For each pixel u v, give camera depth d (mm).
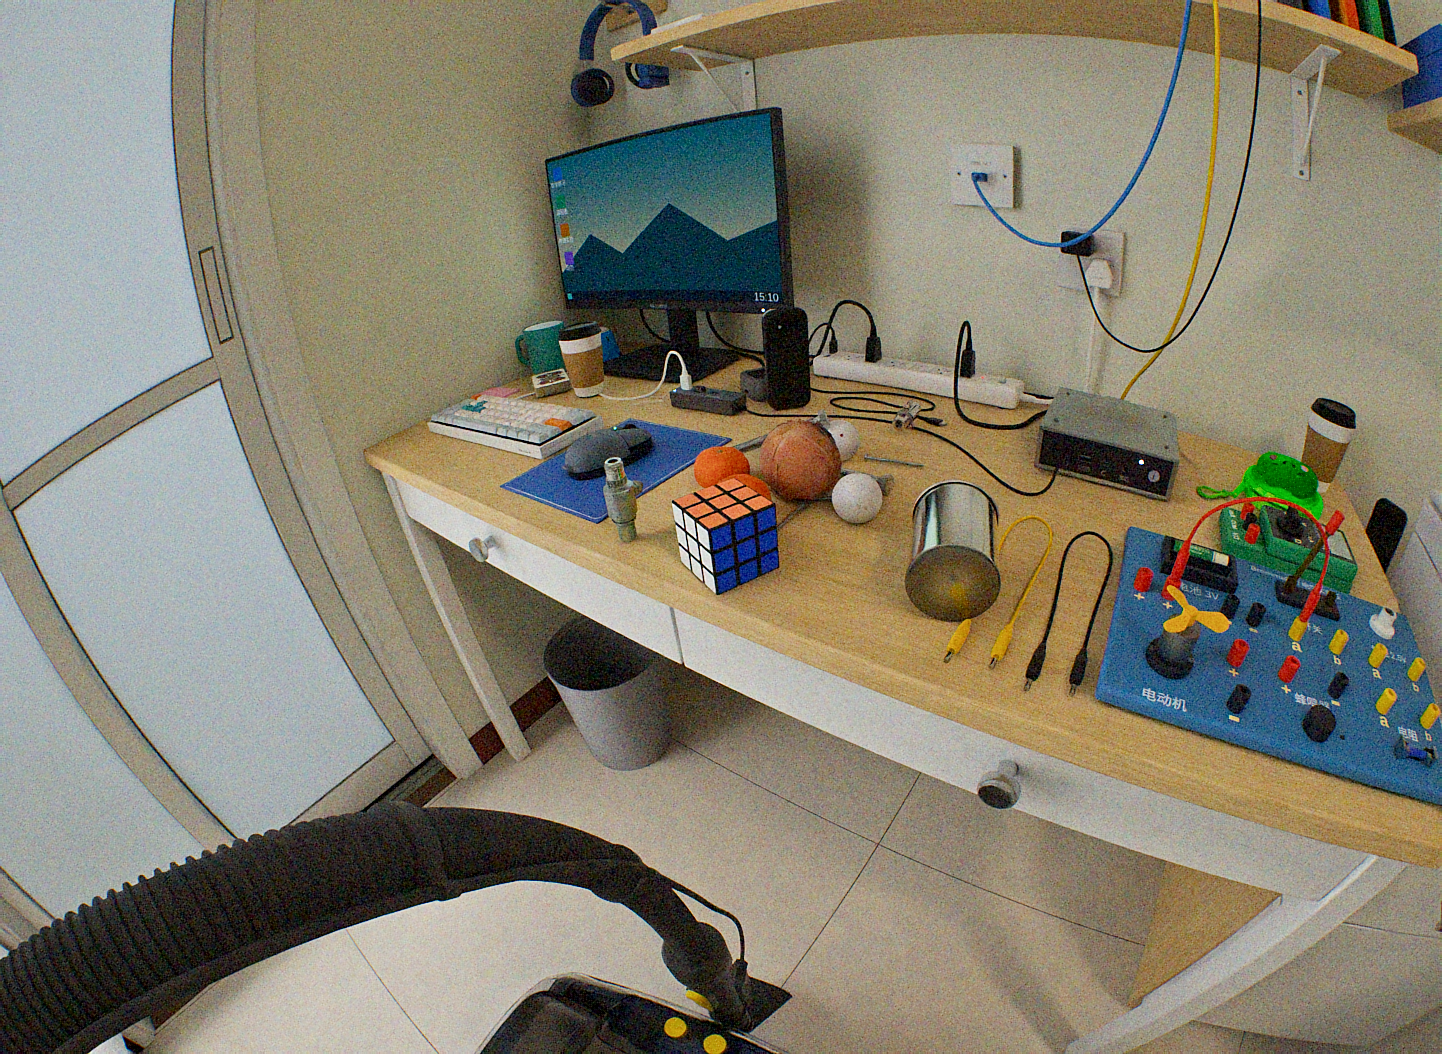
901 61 623
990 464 585
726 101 796
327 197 627
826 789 1092
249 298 584
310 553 864
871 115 694
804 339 699
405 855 149
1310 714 238
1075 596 399
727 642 481
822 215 823
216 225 555
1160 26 361
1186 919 595
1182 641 289
